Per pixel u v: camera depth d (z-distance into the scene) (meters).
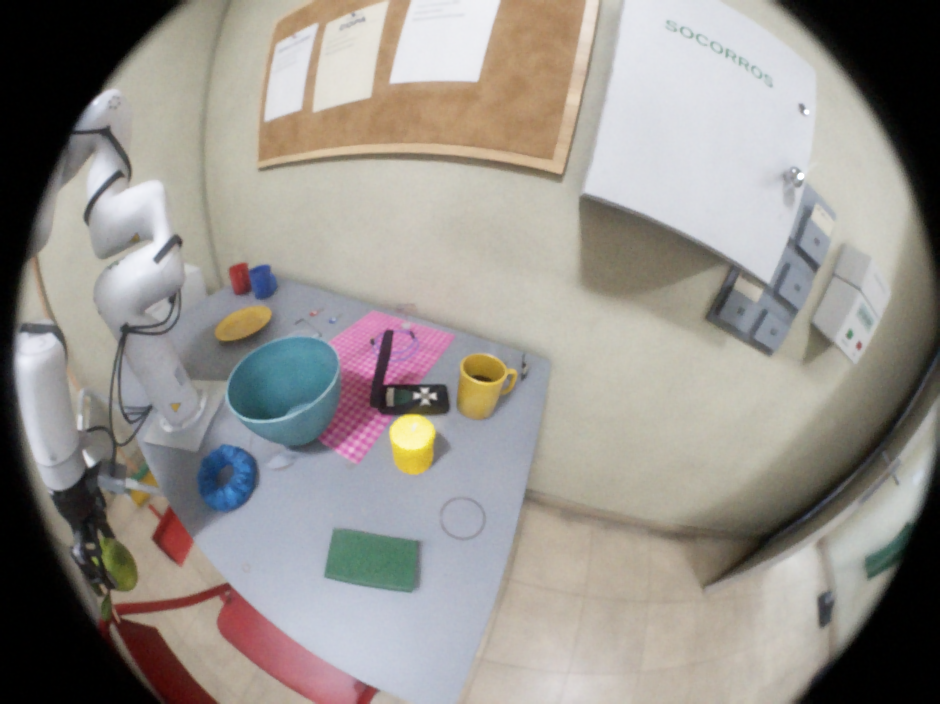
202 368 0.409
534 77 0.305
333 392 0.322
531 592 0.750
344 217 0.606
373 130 0.436
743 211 0.229
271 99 0.396
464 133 0.407
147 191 0.126
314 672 0.209
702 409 0.582
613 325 0.557
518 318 0.628
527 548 0.895
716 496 0.744
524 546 0.901
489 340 0.689
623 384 0.631
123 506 0.368
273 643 0.224
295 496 0.292
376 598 0.220
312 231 0.660
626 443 0.737
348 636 0.172
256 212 0.677
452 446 0.419
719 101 0.151
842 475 0.406
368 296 0.733
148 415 0.268
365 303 0.735
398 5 0.219
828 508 0.370
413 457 0.335
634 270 0.476
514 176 0.449
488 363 0.479
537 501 1.061
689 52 0.121
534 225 0.495
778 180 0.169
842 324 0.216
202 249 0.813
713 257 0.391
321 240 0.669
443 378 0.543
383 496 0.330
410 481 0.357
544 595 0.742
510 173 0.448
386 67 0.335
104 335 0.365
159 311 0.533
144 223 0.144
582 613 0.679
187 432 0.284
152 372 0.213
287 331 0.571
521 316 0.622
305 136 0.467
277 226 0.686
